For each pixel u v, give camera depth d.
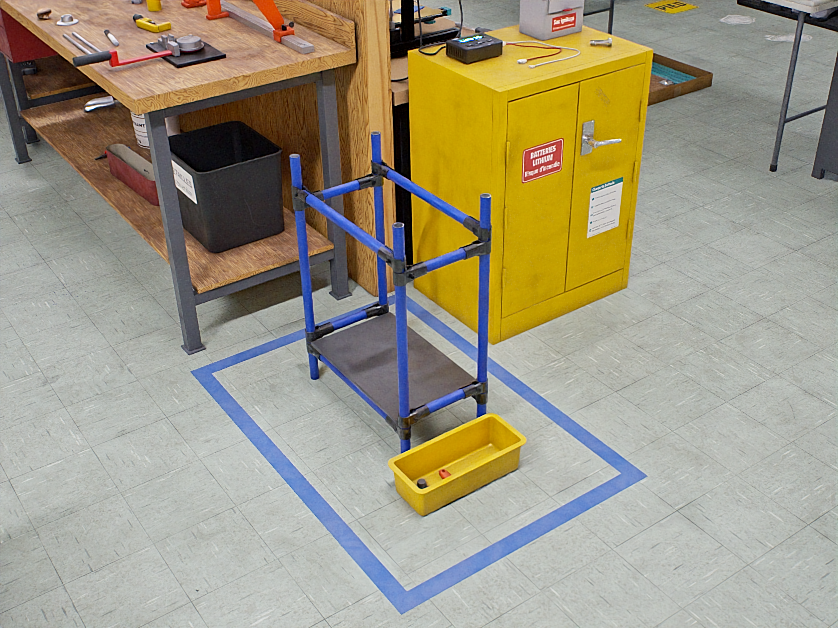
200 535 2.527
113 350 3.230
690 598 2.327
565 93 2.907
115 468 2.747
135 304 3.465
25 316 3.412
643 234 3.827
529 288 3.195
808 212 3.956
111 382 3.083
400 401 2.605
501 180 2.910
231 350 3.218
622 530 2.515
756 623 2.263
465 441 2.734
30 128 4.662
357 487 2.665
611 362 3.125
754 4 6.293
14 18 3.489
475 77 2.859
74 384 3.078
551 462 2.735
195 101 2.843
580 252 3.260
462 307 3.295
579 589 2.356
